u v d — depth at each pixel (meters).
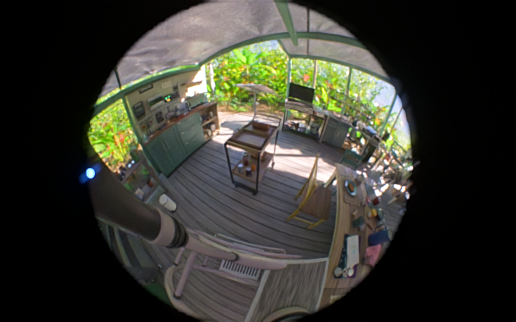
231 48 1.116
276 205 1.351
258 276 0.521
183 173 1.775
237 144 0.988
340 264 0.217
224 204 1.377
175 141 1.602
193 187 1.562
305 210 0.837
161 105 1.291
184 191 1.494
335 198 1.289
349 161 0.993
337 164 0.864
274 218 1.233
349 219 0.435
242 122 3.280
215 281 0.561
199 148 2.310
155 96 1.031
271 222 1.179
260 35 0.753
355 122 1.475
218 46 0.963
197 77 1.685
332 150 2.248
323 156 2.067
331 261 0.264
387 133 0.907
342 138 1.908
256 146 0.954
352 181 0.676
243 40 0.913
